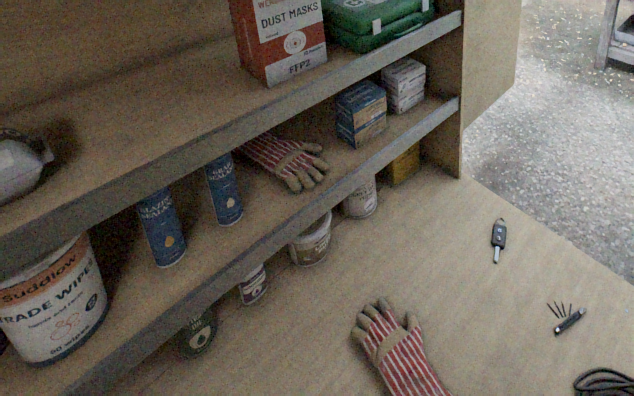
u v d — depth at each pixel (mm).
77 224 526
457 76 1149
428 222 1143
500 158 2418
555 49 3642
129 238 815
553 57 3511
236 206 827
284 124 1117
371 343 862
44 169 616
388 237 1103
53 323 611
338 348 875
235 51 938
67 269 606
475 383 819
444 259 1044
